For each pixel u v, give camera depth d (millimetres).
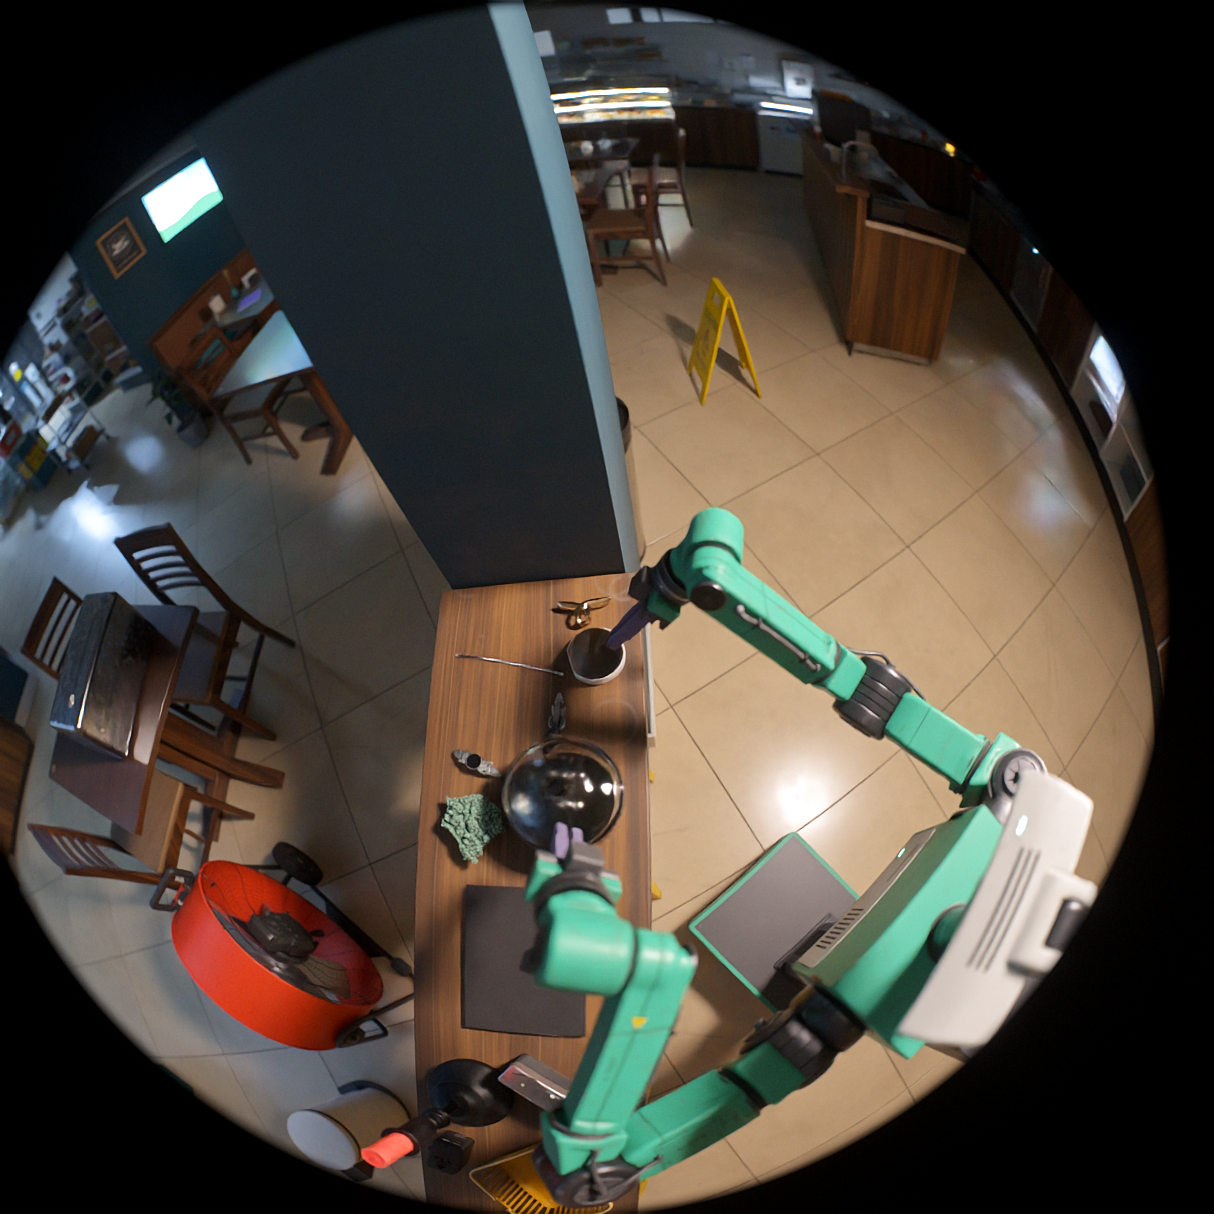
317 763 2009
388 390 603
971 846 409
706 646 1954
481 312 515
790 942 1210
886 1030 337
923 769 1556
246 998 937
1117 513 1699
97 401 5273
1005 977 199
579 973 338
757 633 610
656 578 692
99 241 1987
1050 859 231
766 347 2702
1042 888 221
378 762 1969
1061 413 2139
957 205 3527
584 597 926
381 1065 1364
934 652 1742
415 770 1929
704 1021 1321
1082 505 1838
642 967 348
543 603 935
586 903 408
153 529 1571
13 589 3564
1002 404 2245
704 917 1305
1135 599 1521
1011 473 2024
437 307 507
